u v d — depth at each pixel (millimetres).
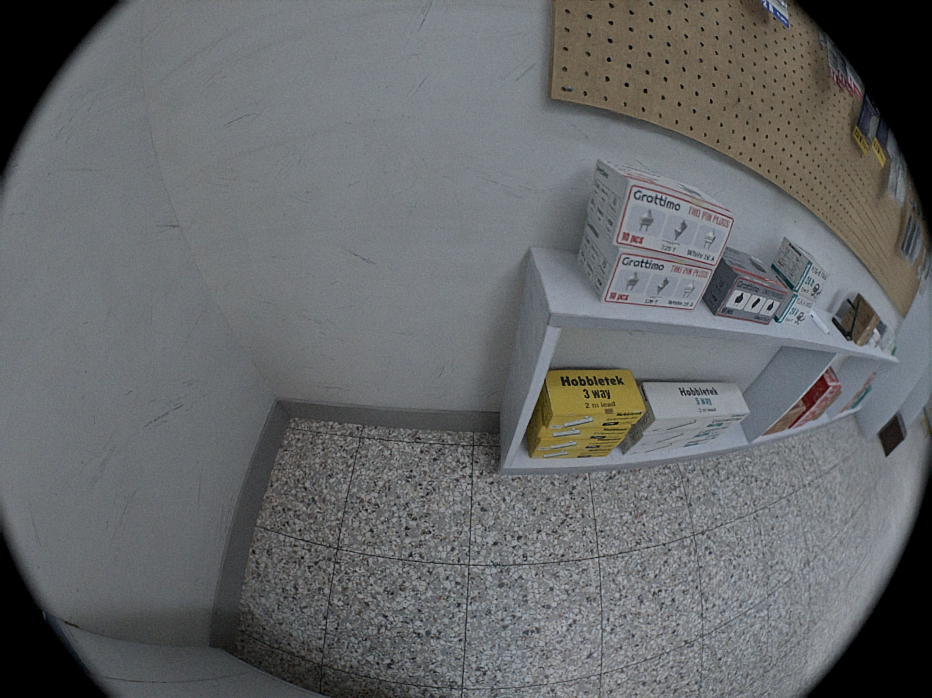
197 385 441
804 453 575
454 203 354
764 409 526
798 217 244
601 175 261
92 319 194
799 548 351
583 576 503
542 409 534
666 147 255
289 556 523
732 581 391
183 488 368
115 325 242
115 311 239
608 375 525
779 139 160
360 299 478
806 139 128
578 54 183
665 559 493
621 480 654
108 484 197
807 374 374
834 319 321
